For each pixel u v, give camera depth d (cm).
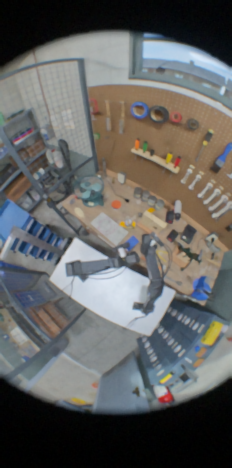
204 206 75.8
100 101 54.4
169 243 97.1
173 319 96.4
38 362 49.3
